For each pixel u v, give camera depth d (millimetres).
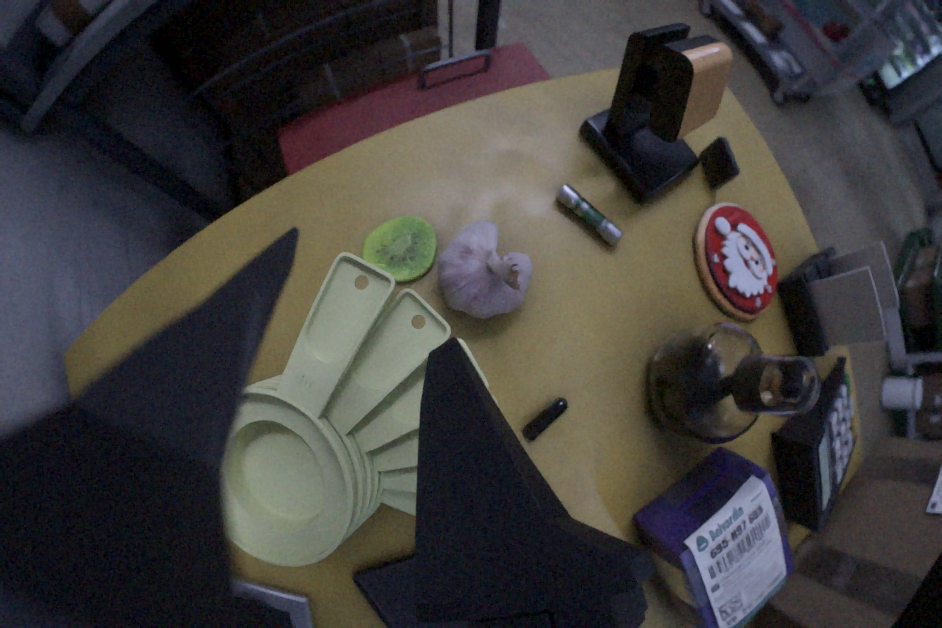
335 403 131
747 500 159
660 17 1181
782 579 152
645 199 238
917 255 987
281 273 54
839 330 192
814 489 185
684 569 157
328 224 235
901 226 1211
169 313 222
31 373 160
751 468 183
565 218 244
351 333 127
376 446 139
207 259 228
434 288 234
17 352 143
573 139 251
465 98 469
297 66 628
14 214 141
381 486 156
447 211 240
